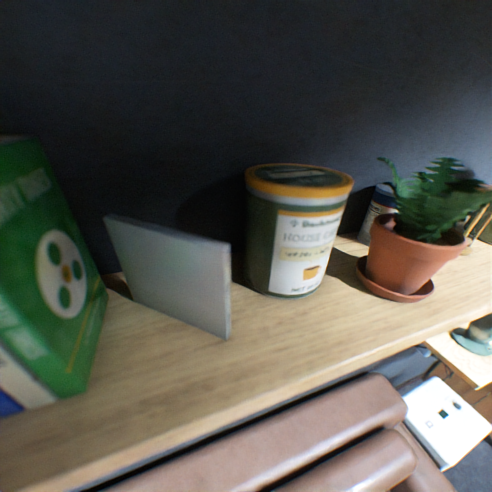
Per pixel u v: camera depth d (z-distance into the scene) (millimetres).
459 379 1470
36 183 172
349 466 718
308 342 243
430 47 319
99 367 212
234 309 280
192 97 254
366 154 383
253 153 314
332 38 270
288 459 764
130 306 279
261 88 273
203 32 227
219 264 184
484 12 319
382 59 305
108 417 178
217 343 238
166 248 202
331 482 684
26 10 183
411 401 1083
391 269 286
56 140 233
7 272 128
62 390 182
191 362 219
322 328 259
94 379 203
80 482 162
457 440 956
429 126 398
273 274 277
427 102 368
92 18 197
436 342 857
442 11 298
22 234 146
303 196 213
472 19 318
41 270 160
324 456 787
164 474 723
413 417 1025
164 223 324
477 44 342
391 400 933
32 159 172
